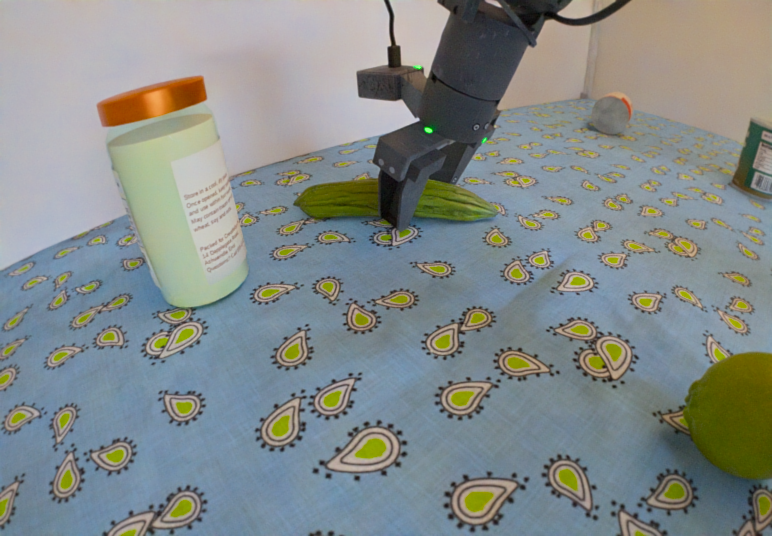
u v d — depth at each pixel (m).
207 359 0.220
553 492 0.150
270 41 0.434
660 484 0.145
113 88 0.338
